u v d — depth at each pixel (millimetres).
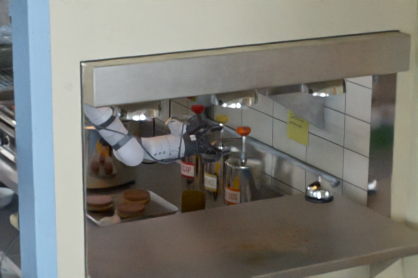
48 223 2819
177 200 4090
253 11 2948
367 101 3418
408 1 3161
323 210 3368
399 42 3104
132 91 2778
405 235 3174
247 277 2888
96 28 2764
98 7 2754
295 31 3019
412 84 3233
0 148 4566
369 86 3401
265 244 3105
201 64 2846
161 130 4621
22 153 2821
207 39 2907
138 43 2823
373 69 3085
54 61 2735
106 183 4153
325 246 3092
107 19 2771
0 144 4586
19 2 2710
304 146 3746
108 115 3521
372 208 3370
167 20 2844
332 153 3611
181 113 4479
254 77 2924
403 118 3246
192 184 4096
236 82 2903
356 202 3439
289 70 2966
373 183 3351
